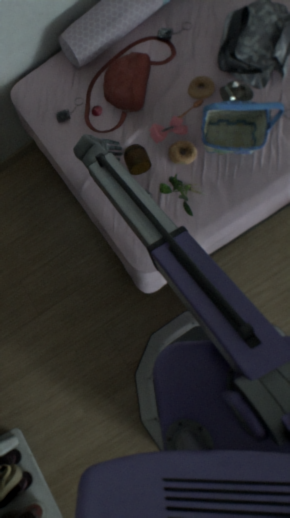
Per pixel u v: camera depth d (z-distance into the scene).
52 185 2.202
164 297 1.851
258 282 1.748
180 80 1.547
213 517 0.286
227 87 1.408
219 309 0.808
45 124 1.679
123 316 1.883
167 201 1.423
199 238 1.358
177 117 1.493
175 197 1.418
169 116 1.518
